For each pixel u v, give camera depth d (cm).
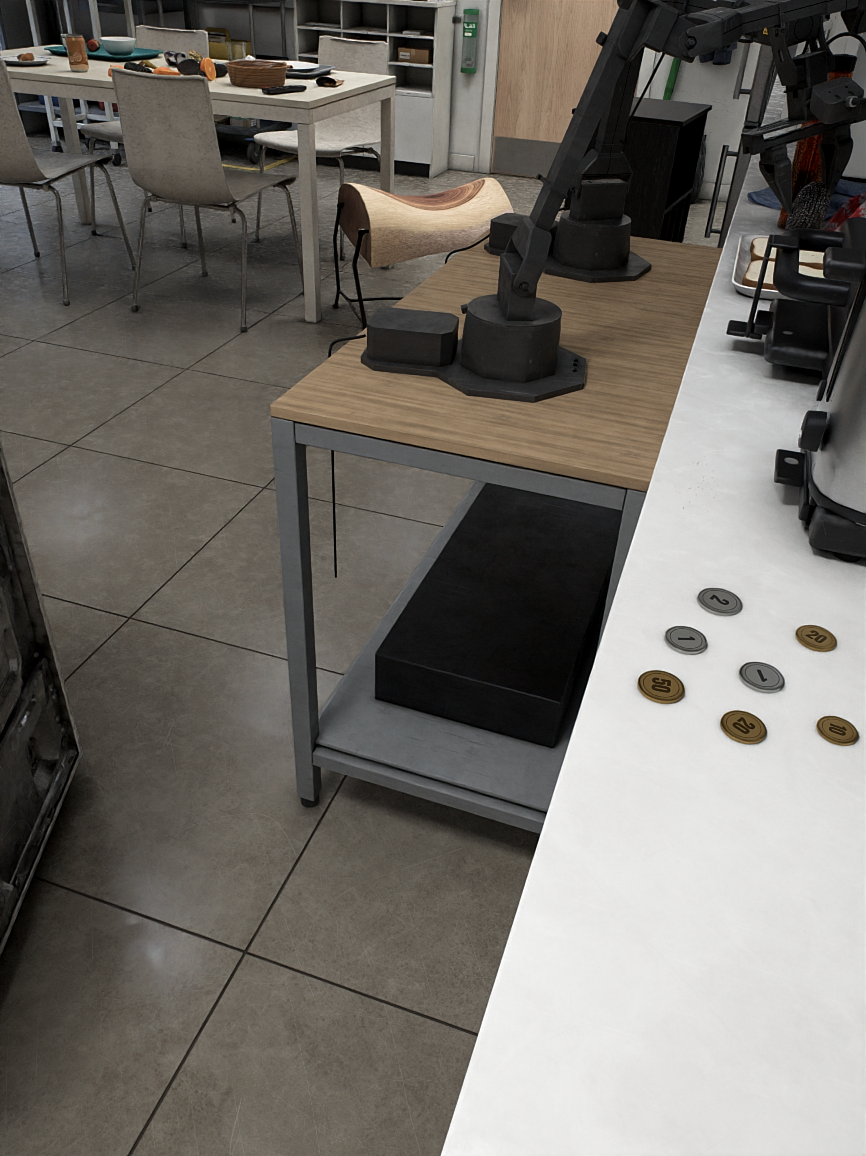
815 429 57.3
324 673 179.3
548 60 523.5
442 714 148.5
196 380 291.7
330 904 136.8
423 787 139.1
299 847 145.0
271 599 198.3
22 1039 118.4
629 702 46.5
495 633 151.8
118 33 596.1
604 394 116.8
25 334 317.3
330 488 238.9
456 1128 29.5
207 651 183.2
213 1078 115.4
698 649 49.9
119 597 196.5
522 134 549.5
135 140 303.4
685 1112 30.3
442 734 146.1
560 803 40.9
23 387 281.7
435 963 129.7
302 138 302.8
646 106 317.8
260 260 399.5
